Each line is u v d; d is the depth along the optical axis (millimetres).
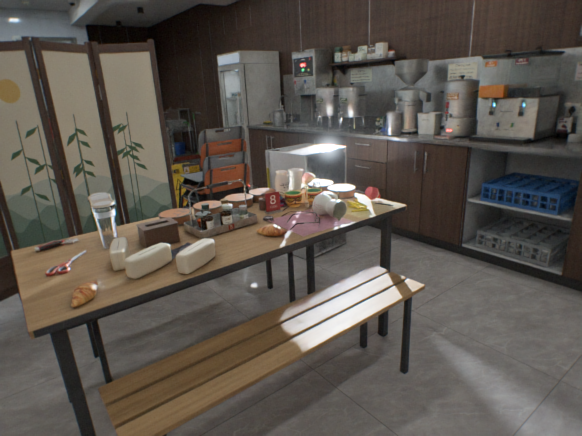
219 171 2766
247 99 4995
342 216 1731
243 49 5799
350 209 1889
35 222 2508
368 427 1579
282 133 4488
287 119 5316
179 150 7764
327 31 4399
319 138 4006
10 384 1920
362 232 3684
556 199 2495
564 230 2877
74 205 2527
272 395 1773
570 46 2663
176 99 8173
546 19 2736
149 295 1198
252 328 1521
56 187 2458
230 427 1613
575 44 2638
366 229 3756
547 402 1651
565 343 2010
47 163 2407
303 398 1746
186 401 1174
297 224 1718
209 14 6337
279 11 4965
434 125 3219
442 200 3041
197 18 6680
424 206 3186
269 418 1648
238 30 5788
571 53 2660
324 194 1787
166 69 8229
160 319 2422
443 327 2199
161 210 2953
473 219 3036
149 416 1125
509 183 2818
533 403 1650
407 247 3296
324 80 4390
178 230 1580
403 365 1851
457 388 1755
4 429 1653
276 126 4645
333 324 1520
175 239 1579
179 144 7701
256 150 5012
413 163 3174
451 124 3002
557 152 2318
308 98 4787
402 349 1832
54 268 1387
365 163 3587
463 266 2907
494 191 2777
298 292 2660
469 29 3170
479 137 2763
